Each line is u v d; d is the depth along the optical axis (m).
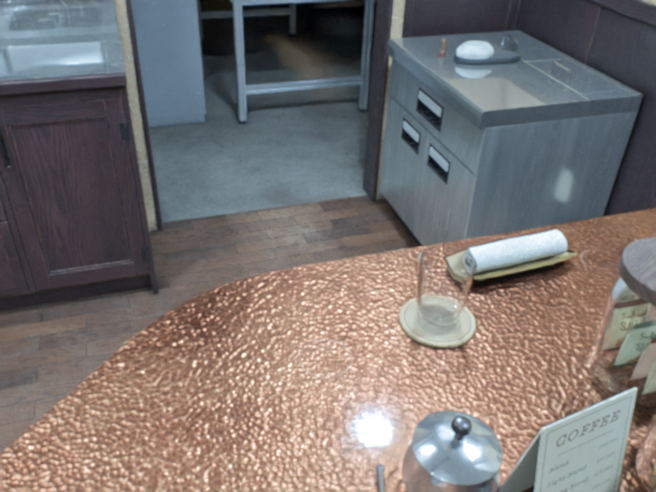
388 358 0.686
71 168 2.002
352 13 5.811
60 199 2.048
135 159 2.044
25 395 1.943
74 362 2.065
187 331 0.711
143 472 0.558
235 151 3.381
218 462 0.570
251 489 0.548
